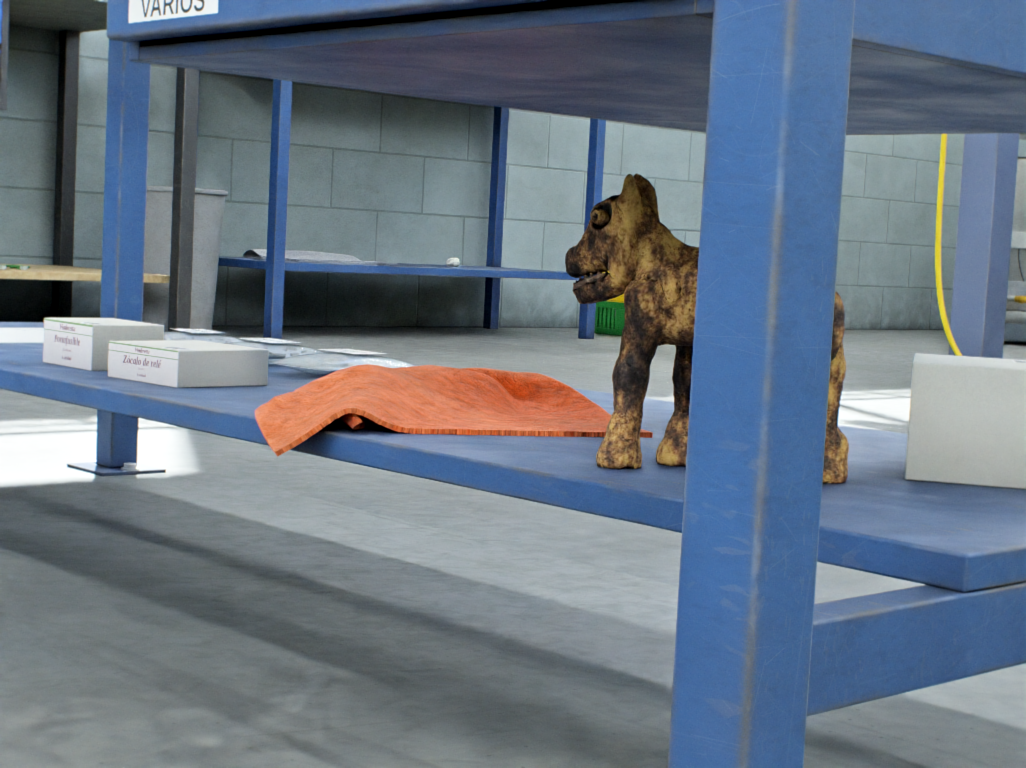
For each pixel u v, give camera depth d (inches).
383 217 233.61
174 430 104.45
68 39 196.52
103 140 203.91
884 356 226.29
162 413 49.83
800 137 25.41
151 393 51.38
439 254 241.01
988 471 39.63
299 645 51.86
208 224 190.15
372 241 232.73
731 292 25.94
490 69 36.89
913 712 47.79
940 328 327.54
